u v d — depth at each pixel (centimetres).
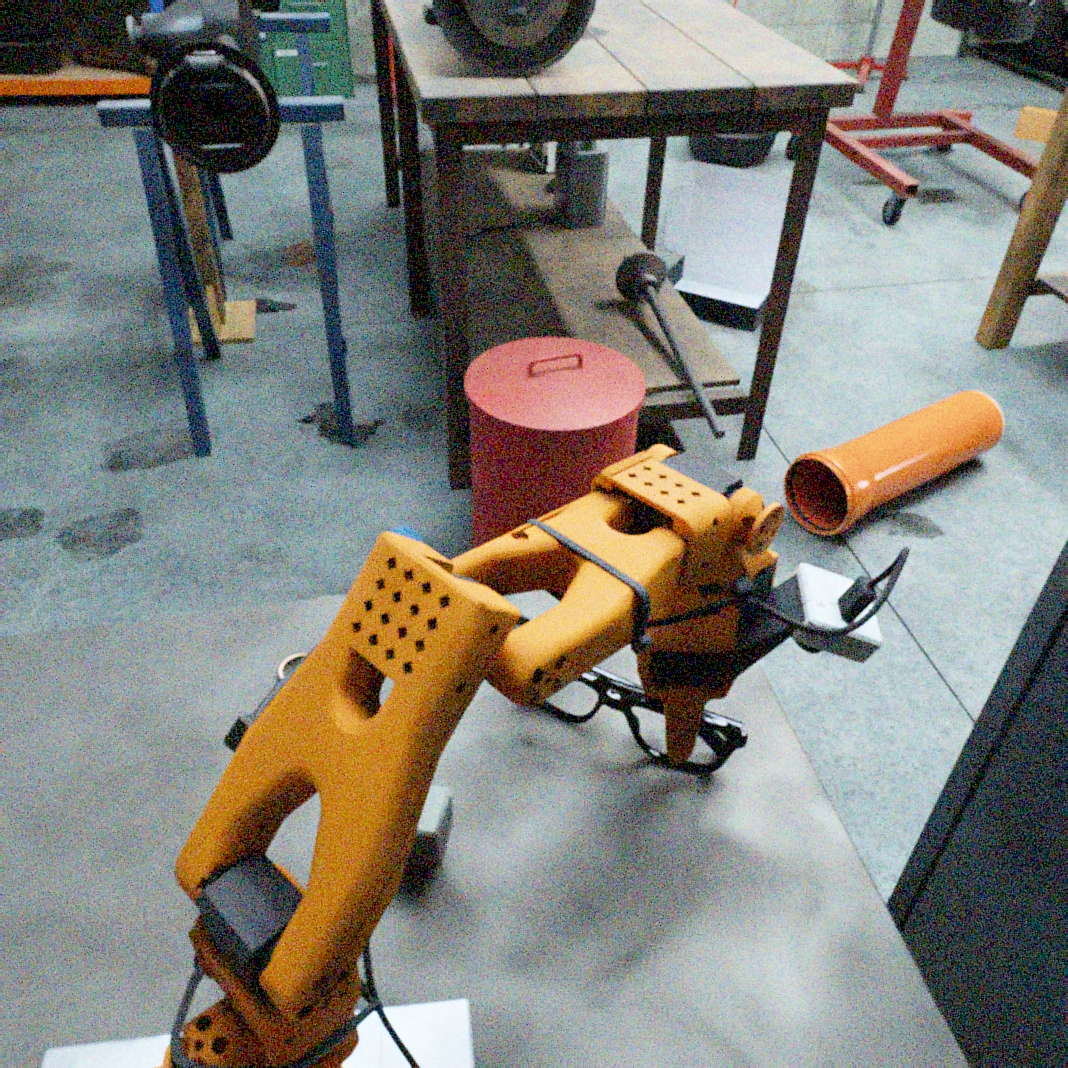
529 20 163.6
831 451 201.9
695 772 51.8
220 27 219.7
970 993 49.0
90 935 44.1
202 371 256.3
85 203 346.6
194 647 58.1
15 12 450.4
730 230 291.7
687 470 39.8
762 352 210.5
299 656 57.2
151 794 50.0
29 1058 40.0
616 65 178.6
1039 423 245.3
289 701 30.4
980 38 320.2
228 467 222.4
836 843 48.6
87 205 345.2
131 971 42.8
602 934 44.5
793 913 45.6
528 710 54.8
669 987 42.7
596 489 38.8
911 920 53.8
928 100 477.3
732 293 301.3
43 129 409.5
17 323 274.5
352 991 32.3
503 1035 41.0
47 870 46.5
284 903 30.1
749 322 281.0
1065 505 218.2
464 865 47.1
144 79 431.4
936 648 181.8
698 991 42.6
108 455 225.0
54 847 47.5
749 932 44.8
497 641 28.9
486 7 161.0
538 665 29.6
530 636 30.3
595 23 205.7
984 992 47.8
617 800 50.2
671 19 210.3
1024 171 354.5
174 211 221.0
